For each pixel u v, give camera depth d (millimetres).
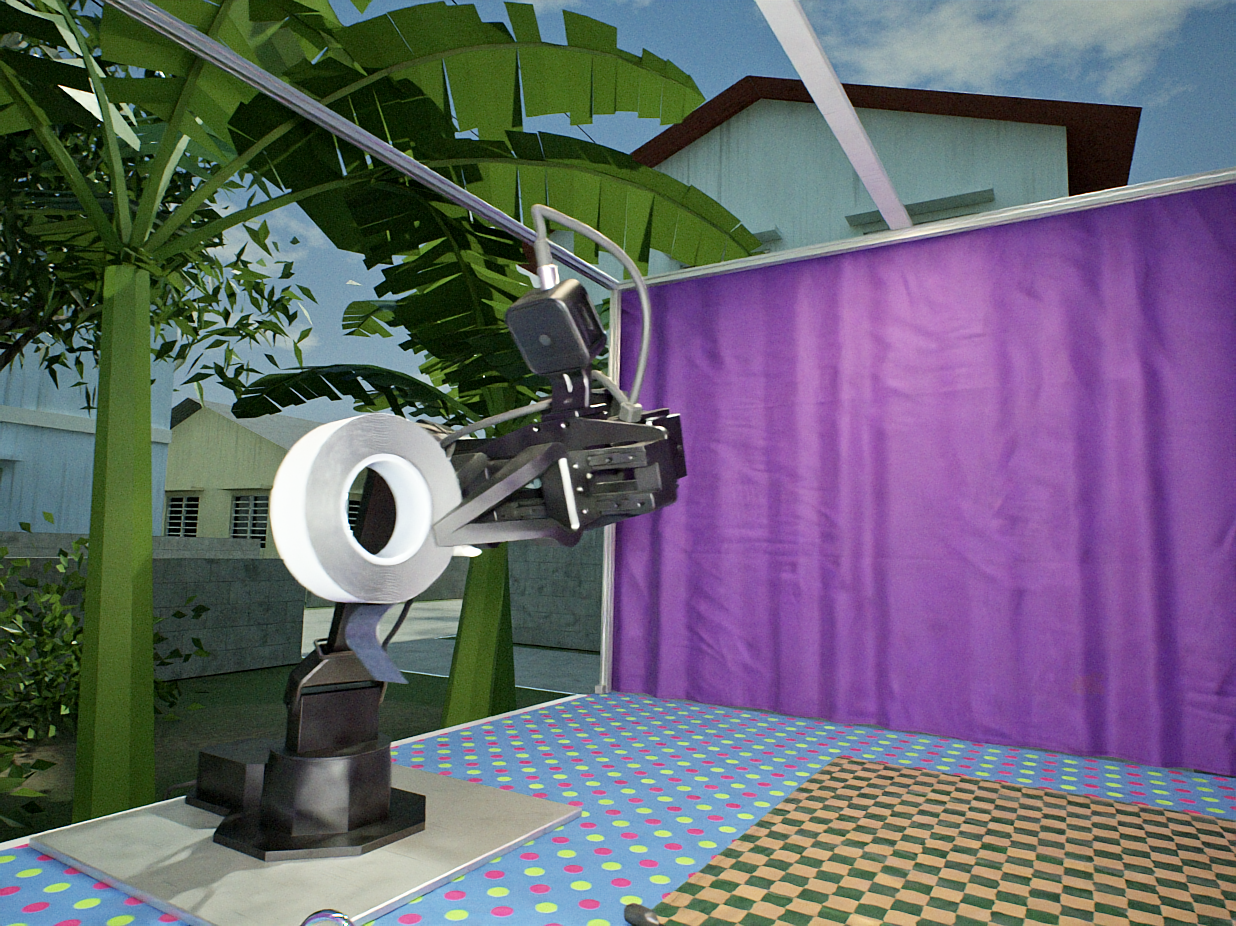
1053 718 1263
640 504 396
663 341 1712
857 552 1454
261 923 602
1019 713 1286
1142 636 1203
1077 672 1244
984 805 966
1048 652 1277
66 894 663
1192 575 1188
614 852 786
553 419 455
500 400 3190
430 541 354
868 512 1461
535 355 460
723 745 1236
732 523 1593
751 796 980
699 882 718
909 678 1383
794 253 1541
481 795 926
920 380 1426
